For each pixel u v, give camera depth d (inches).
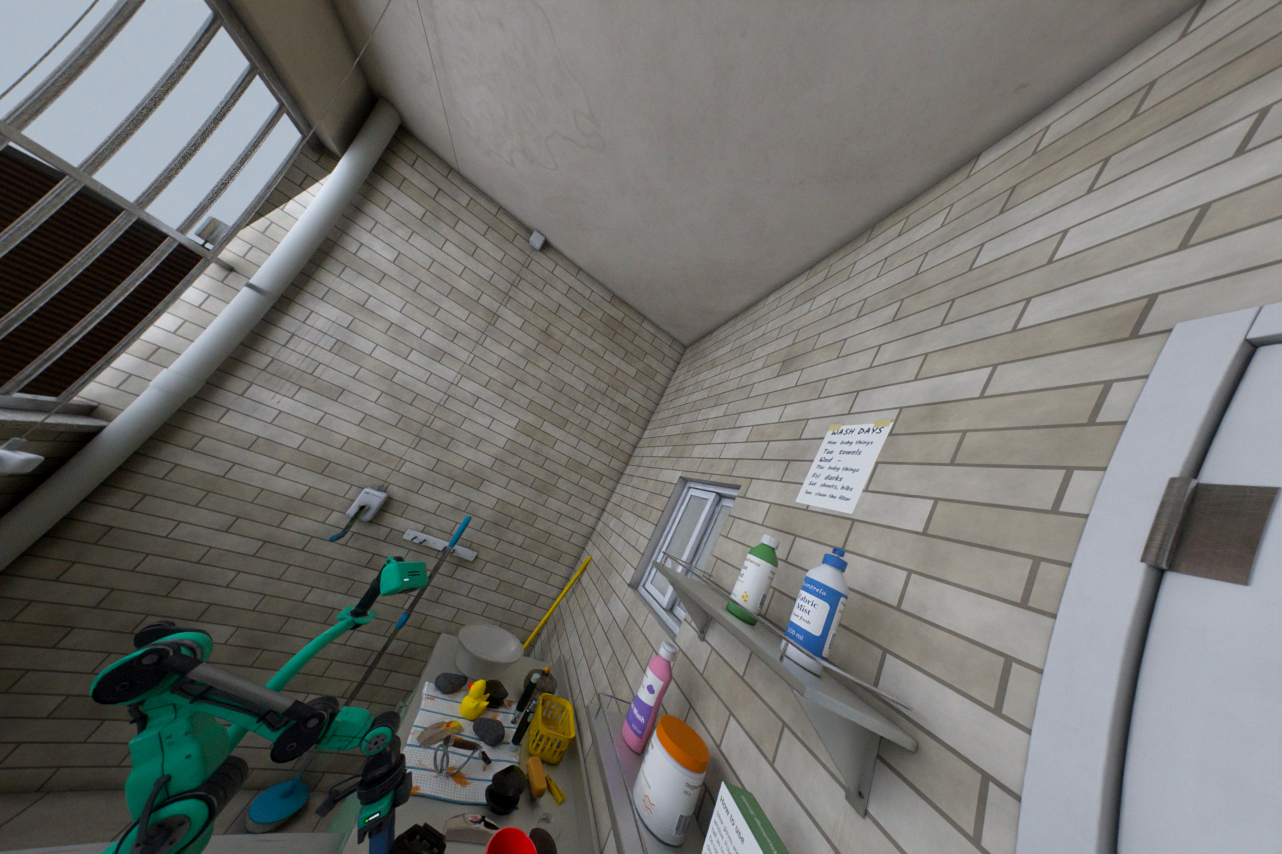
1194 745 15.61
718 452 51.70
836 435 34.15
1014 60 33.80
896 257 40.53
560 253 83.17
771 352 53.08
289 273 65.91
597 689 49.30
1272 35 25.80
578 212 68.71
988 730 18.69
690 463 57.91
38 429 55.08
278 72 59.25
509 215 79.67
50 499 58.61
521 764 42.64
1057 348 24.04
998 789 17.91
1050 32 32.39
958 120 37.35
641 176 55.69
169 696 23.12
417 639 74.28
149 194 54.42
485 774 39.55
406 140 74.05
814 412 38.38
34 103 45.19
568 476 83.74
